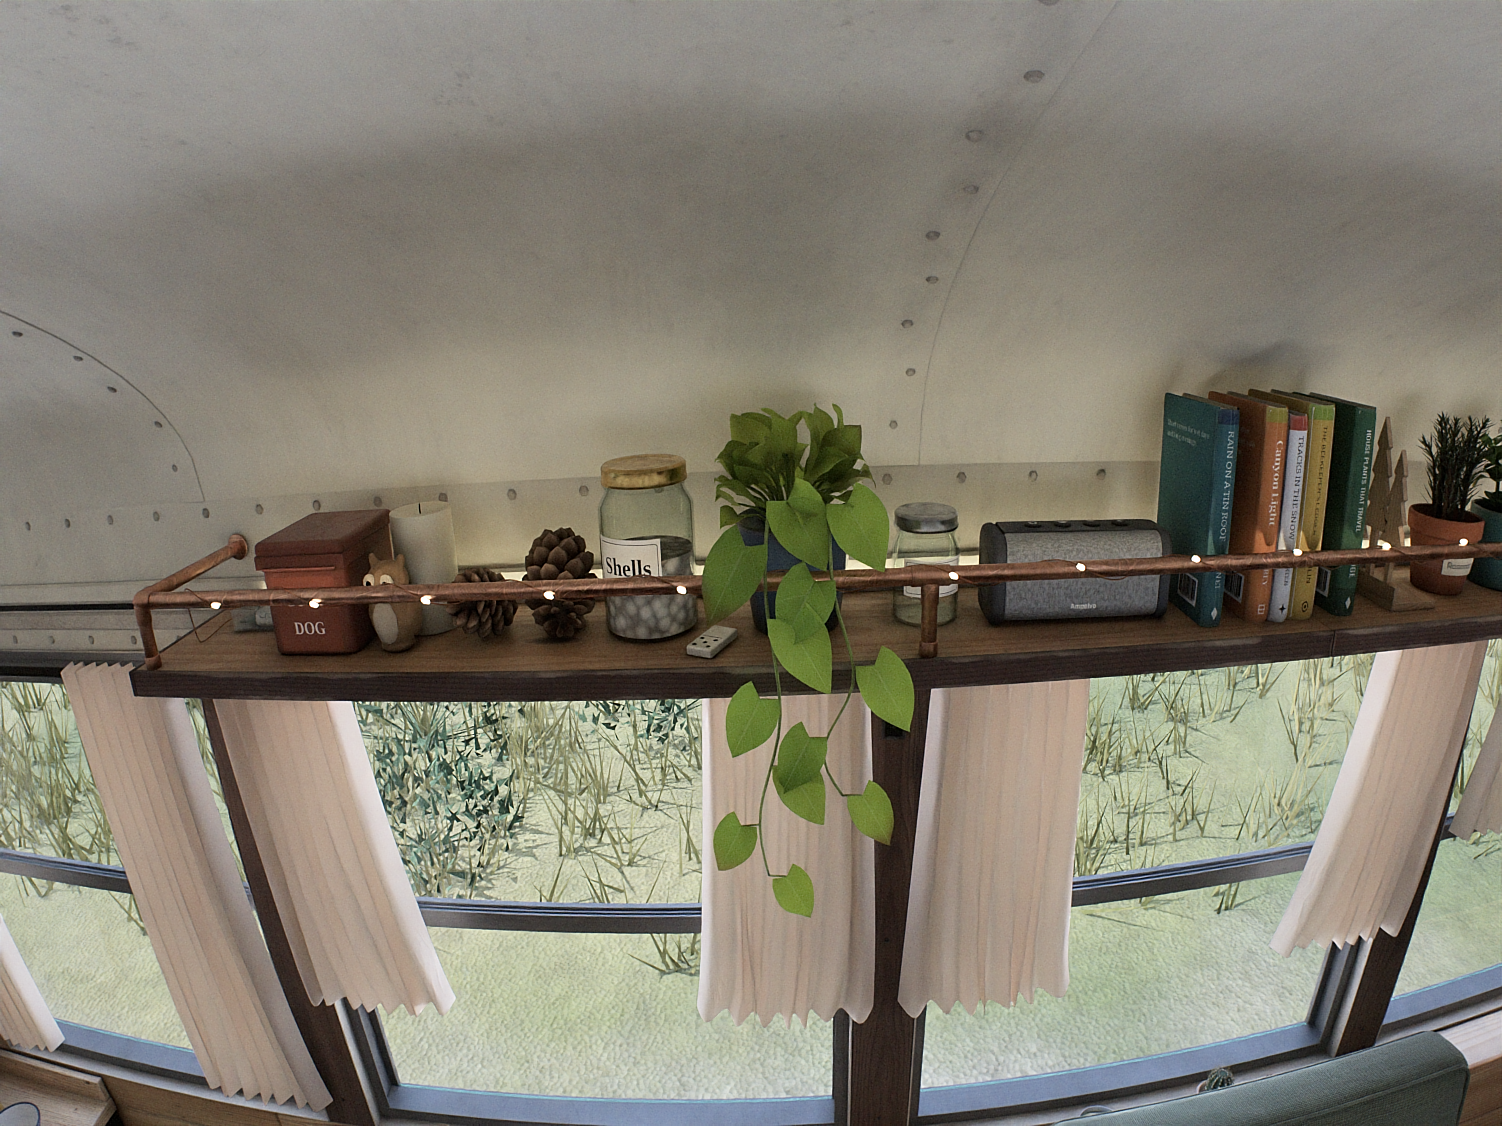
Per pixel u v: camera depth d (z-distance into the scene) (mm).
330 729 789
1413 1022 1039
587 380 719
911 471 789
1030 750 817
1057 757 802
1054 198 489
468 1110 1029
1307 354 700
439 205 463
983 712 783
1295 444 635
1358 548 641
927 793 824
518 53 319
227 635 720
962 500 797
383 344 650
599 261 562
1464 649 790
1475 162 378
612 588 628
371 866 845
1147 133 402
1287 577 664
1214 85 345
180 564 795
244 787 798
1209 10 284
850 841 852
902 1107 992
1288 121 370
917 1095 1015
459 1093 1055
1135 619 701
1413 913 952
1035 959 918
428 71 323
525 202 472
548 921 963
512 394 728
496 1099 1051
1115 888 970
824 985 905
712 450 775
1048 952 902
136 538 787
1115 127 398
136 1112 1017
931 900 884
